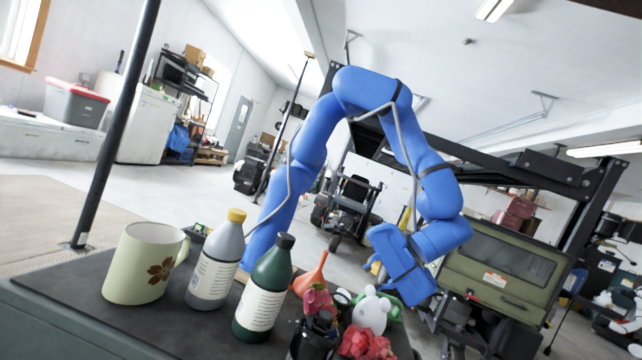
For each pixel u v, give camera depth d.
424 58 3.686
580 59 2.677
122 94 1.651
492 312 1.920
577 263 2.125
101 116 3.364
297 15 3.310
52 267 0.489
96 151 3.415
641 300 4.995
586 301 1.897
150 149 4.111
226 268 0.513
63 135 3.013
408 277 0.599
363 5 3.103
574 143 3.849
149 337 0.423
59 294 0.440
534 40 2.644
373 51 4.054
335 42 4.268
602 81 2.871
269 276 0.470
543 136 4.272
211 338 0.464
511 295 1.872
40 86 3.219
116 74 3.637
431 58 3.619
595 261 2.114
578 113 3.627
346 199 3.801
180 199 3.358
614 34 2.283
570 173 2.051
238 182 4.920
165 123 4.190
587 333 5.013
